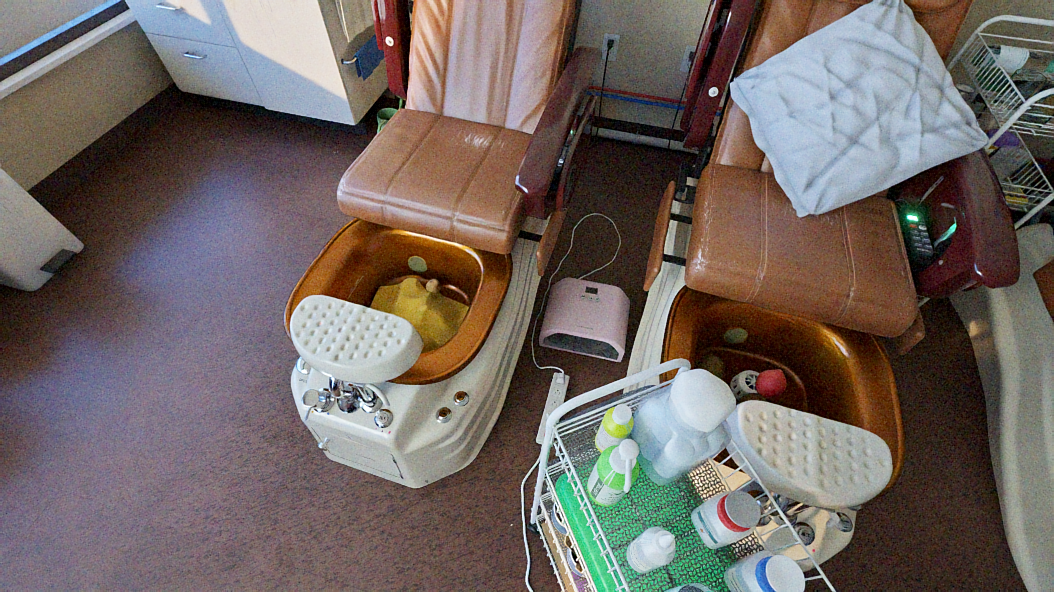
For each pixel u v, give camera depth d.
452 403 1.255
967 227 1.024
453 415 1.240
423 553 1.289
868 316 1.119
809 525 1.028
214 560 1.269
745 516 0.593
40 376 1.577
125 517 1.327
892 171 1.140
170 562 1.264
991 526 1.362
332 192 2.149
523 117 1.443
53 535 1.296
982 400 1.599
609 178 2.250
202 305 1.763
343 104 2.208
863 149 1.114
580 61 1.359
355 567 1.266
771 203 1.279
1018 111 1.173
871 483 0.876
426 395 1.208
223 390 1.562
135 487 1.375
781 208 1.268
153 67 2.364
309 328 1.050
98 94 2.148
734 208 1.265
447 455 1.316
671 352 1.181
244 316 1.737
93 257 1.890
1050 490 1.267
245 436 1.471
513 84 1.434
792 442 0.917
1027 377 1.439
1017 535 1.314
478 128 1.455
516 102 1.443
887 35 1.072
